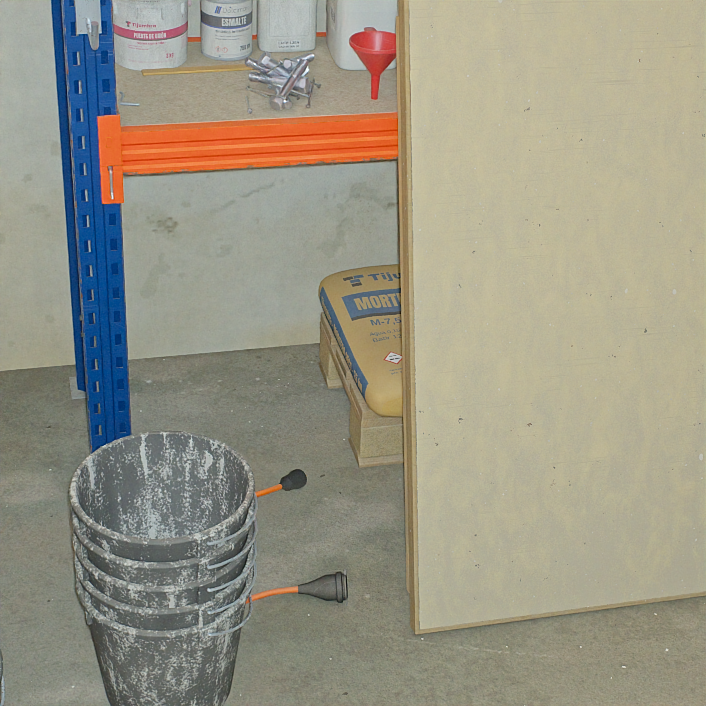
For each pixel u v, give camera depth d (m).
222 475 2.374
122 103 2.577
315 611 2.665
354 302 3.144
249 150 2.557
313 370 3.346
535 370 2.539
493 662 2.576
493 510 2.587
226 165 2.562
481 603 2.627
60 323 3.255
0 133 2.985
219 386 3.272
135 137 2.493
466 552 2.595
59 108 2.868
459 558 2.594
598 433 2.599
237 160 2.565
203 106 2.594
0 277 3.159
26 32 2.886
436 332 2.477
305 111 2.597
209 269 3.271
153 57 2.708
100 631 2.304
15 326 3.232
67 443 3.064
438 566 2.588
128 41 2.696
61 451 3.039
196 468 2.398
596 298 2.533
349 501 2.943
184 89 2.655
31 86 2.948
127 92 2.631
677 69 2.463
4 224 3.095
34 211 3.095
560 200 2.471
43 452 3.033
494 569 2.617
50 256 3.161
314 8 2.806
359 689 2.506
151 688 2.335
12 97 2.951
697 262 2.562
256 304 3.350
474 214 2.441
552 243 2.487
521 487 2.589
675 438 2.639
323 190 3.233
